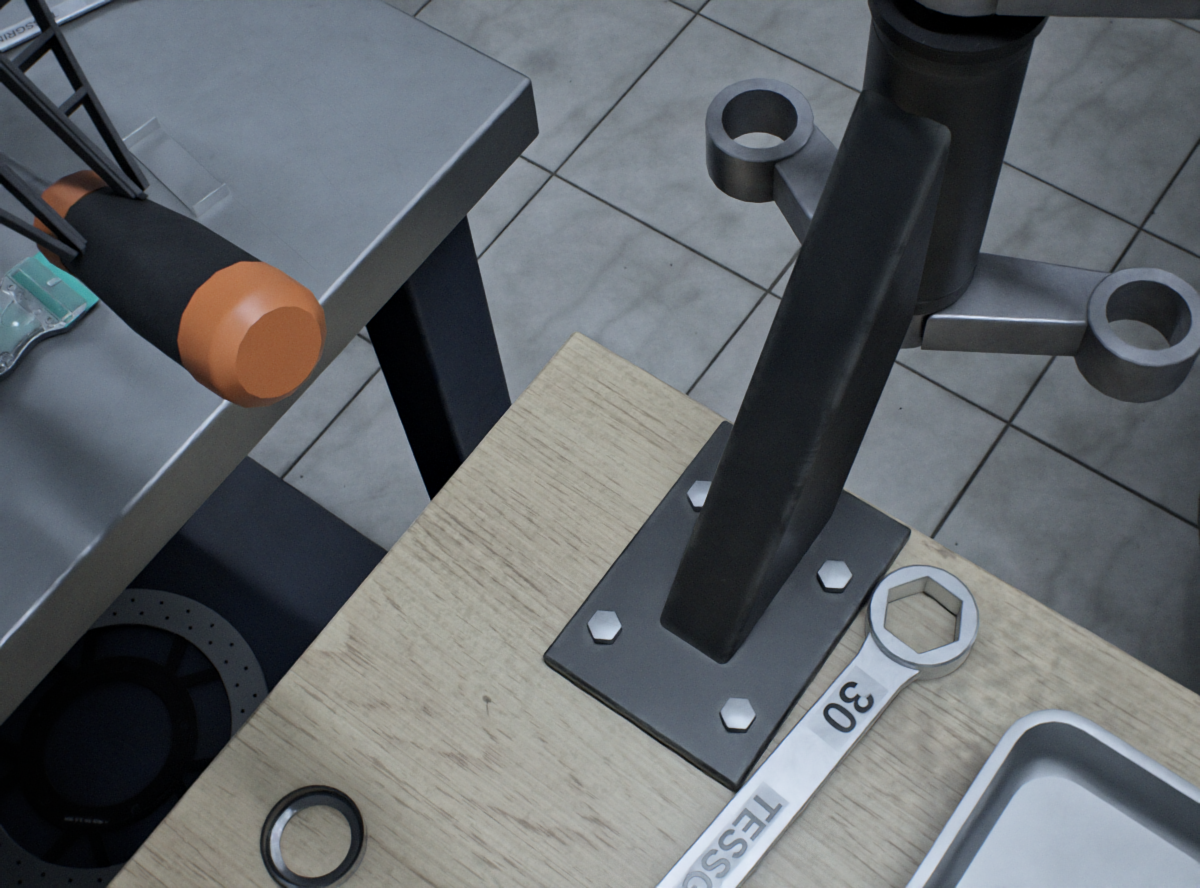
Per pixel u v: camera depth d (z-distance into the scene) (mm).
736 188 675
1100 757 603
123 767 1270
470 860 618
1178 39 1831
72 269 375
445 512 694
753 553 612
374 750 643
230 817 633
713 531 619
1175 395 1600
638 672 643
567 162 1801
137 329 348
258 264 334
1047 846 604
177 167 672
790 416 579
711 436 696
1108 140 1765
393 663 661
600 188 1779
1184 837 600
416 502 1597
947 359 1638
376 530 1584
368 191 660
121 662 1311
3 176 356
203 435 609
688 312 1689
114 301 353
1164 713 628
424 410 881
